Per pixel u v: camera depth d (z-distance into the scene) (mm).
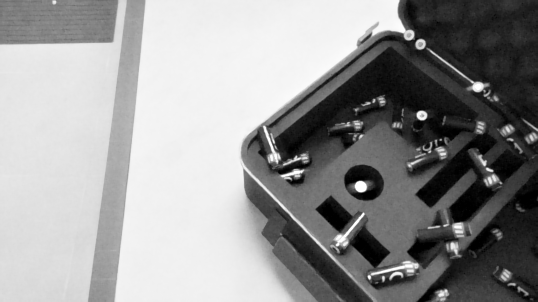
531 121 545
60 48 1743
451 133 622
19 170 1514
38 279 1360
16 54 1725
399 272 460
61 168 1521
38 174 1509
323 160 618
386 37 609
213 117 669
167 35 736
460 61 580
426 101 620
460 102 574
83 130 1587
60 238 1416
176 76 700
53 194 1479
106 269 570
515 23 503
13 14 1806
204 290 559
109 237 589
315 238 480
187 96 684
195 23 748
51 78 1681
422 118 595
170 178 624
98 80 1682
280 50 728
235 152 644
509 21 507
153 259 574
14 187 1487
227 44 731
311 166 614
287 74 707
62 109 1623
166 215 600
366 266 476
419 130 630
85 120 1605
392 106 660
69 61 1717
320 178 519
